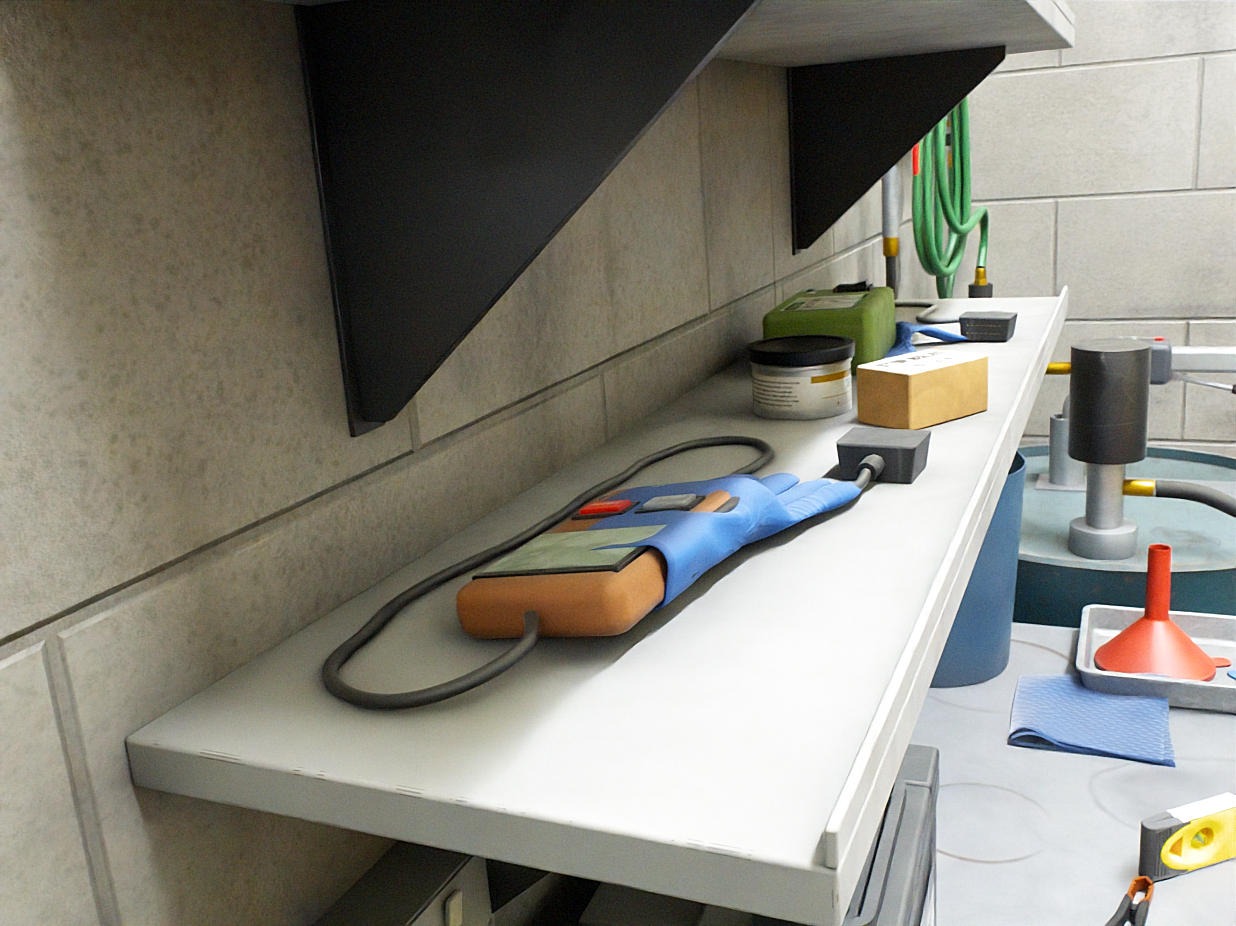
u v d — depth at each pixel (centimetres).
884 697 37.9
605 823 34.1
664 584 46.5
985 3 69.3
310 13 49.2
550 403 71.6
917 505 60.7
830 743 37.6
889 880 64.1
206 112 44.3
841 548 55.3
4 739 37.3
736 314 104.5
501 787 36.5
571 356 74.1
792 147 118.2
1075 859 95.4
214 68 44.6
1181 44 196.5
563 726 40.1
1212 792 103.3
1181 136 200.0
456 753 38.8
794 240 120.3
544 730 39.9
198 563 44.9
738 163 103.4
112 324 40.6
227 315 45.8
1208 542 147.5
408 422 57.6
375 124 49.4
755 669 43.3
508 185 47.6
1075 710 118.3
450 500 61.4
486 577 47.5
